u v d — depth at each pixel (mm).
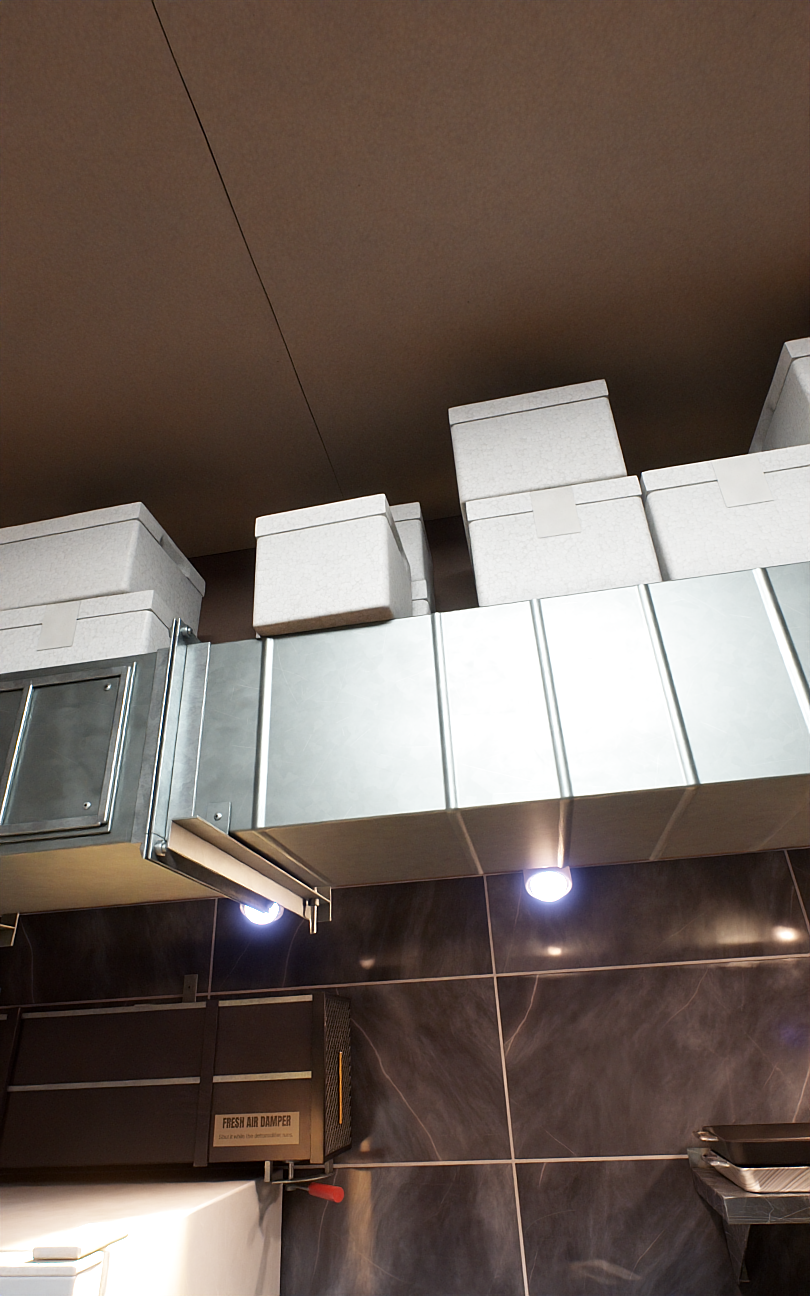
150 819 685
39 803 738
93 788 734
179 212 802
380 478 1187
